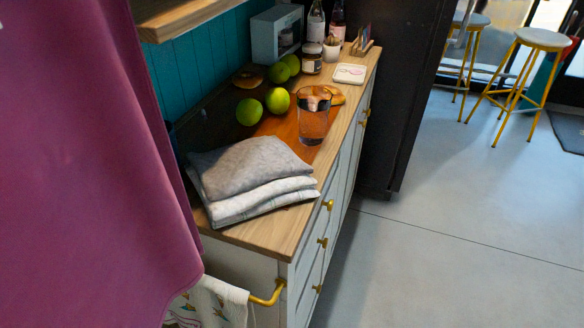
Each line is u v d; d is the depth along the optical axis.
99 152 0.281
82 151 0.265
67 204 0.248
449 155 2.222
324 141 0.792
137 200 0.335
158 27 0.393
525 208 1.850
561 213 1.822
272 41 1.068
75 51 0.230
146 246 0.377
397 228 1.730
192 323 0.782
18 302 0.220
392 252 1.614
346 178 1.317
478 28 2.156
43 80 0.220
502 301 1.418
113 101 0.265
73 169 0.256
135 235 0.355
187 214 0.464
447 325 1.337
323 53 1.149
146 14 0.430
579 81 2.632
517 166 2.141
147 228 0.364
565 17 2.413
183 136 0.794
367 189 1.838
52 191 0.231
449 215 1.804
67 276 0.257
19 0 0.194
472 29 2.155
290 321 0.766
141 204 0.340
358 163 1.749
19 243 0.212
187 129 0.818
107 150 0.286
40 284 0.234
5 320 0.214
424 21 1.225
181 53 0.809
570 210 1.840
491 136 2.407
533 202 1.887
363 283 1.483
